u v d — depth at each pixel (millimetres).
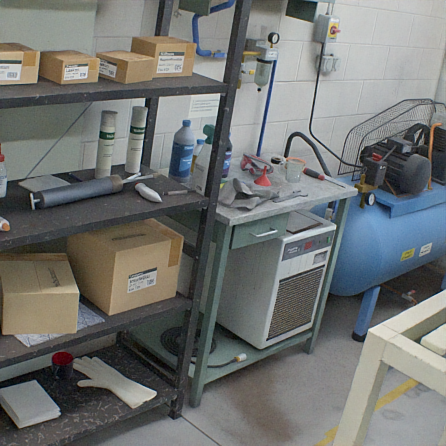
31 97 1823
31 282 2237
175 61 2295
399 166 3556
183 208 2410
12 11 2183
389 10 3804
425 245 3723
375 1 3679
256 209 2720
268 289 3064
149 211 2299
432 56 4334
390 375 3390
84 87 1991
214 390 3068
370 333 1058
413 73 4236
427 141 3956
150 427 2761
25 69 1917
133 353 2968
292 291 3157
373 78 3934
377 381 1076
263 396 3082
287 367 3329
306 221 3187
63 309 2237
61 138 2434
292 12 3142
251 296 3140
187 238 3313
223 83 2341
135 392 2713
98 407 2601
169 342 3115
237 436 2796
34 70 1937
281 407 3025
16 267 2311
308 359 3423
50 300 2208
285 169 3252
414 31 4072
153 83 2173
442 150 3889
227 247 2675
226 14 2950
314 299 3319
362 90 3898
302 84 3495
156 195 2361
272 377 3232
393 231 3488
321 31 3355
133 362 2919
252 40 3059
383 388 3275
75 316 2262
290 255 3036
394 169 3572
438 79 4498
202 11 2631
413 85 4288
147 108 2546
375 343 1054
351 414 1106
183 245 2639
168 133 2977
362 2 3599
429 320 1138
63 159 2563
